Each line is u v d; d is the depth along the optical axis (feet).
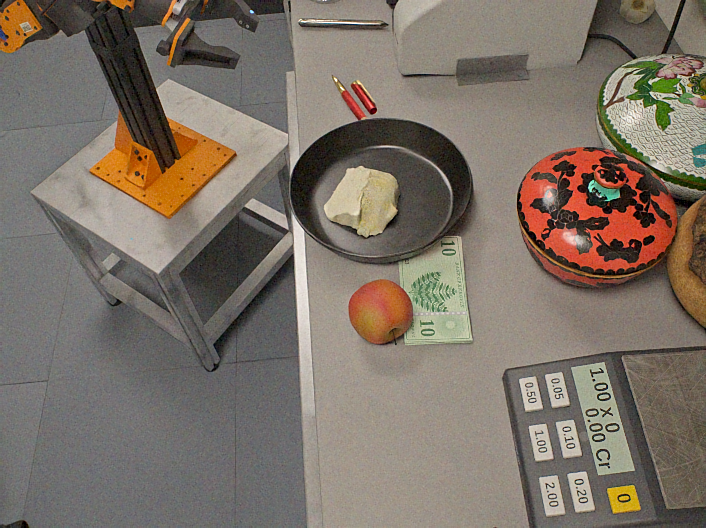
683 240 1.927
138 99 3.963
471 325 2.104
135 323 5.583
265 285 5.759
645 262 1.905
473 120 2.672
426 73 2.819
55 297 5.777
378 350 2.065
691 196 2.138
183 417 5.056
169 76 7.564
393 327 1.957
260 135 4.677
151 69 7.659
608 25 3.024
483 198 2.420
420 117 2.695
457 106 2.726
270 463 4.813
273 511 4.605
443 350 2.055
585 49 2.922
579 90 2.757
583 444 1.753
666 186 2.143
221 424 5.010
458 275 2.195
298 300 2.319
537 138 2.595
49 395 5.209
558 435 1.777
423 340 2.055
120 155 4.574
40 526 4.595
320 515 1.877
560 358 2.020
